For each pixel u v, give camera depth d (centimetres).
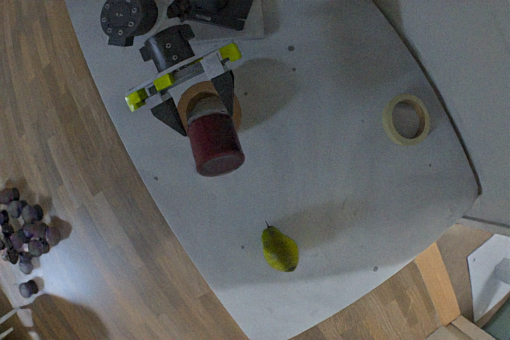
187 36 36.3
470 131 52.7
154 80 36.9
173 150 56.5
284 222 55.8
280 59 56.8
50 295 128.9
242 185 56.1
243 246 55.7
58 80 132.7
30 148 131.7
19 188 131.1
